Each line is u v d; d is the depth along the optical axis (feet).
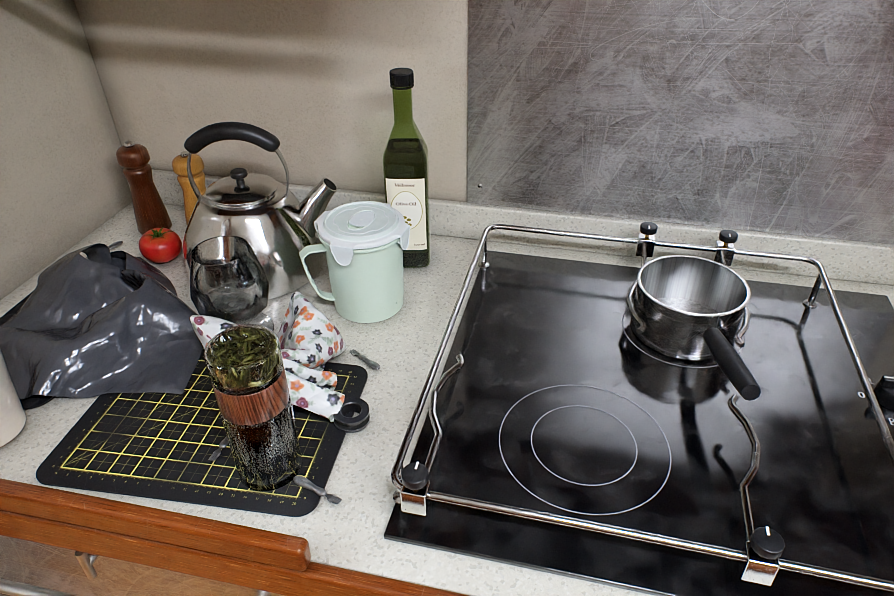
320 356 2.512
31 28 3.108
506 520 2.104
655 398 2.535
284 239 3.042
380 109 3.280
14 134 3.085
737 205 3.134
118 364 2.662
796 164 2.968
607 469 2.263
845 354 2.733
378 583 1.951
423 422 2.470
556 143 3.159
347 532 2.096
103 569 2.546
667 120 2.983
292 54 3.223
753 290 3.099
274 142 2.946
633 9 2.760
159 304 2.754
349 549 2.049
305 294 3.136
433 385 2.629
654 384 2.597
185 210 3.512
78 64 3.396
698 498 2.168
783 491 2.190
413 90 3.186
